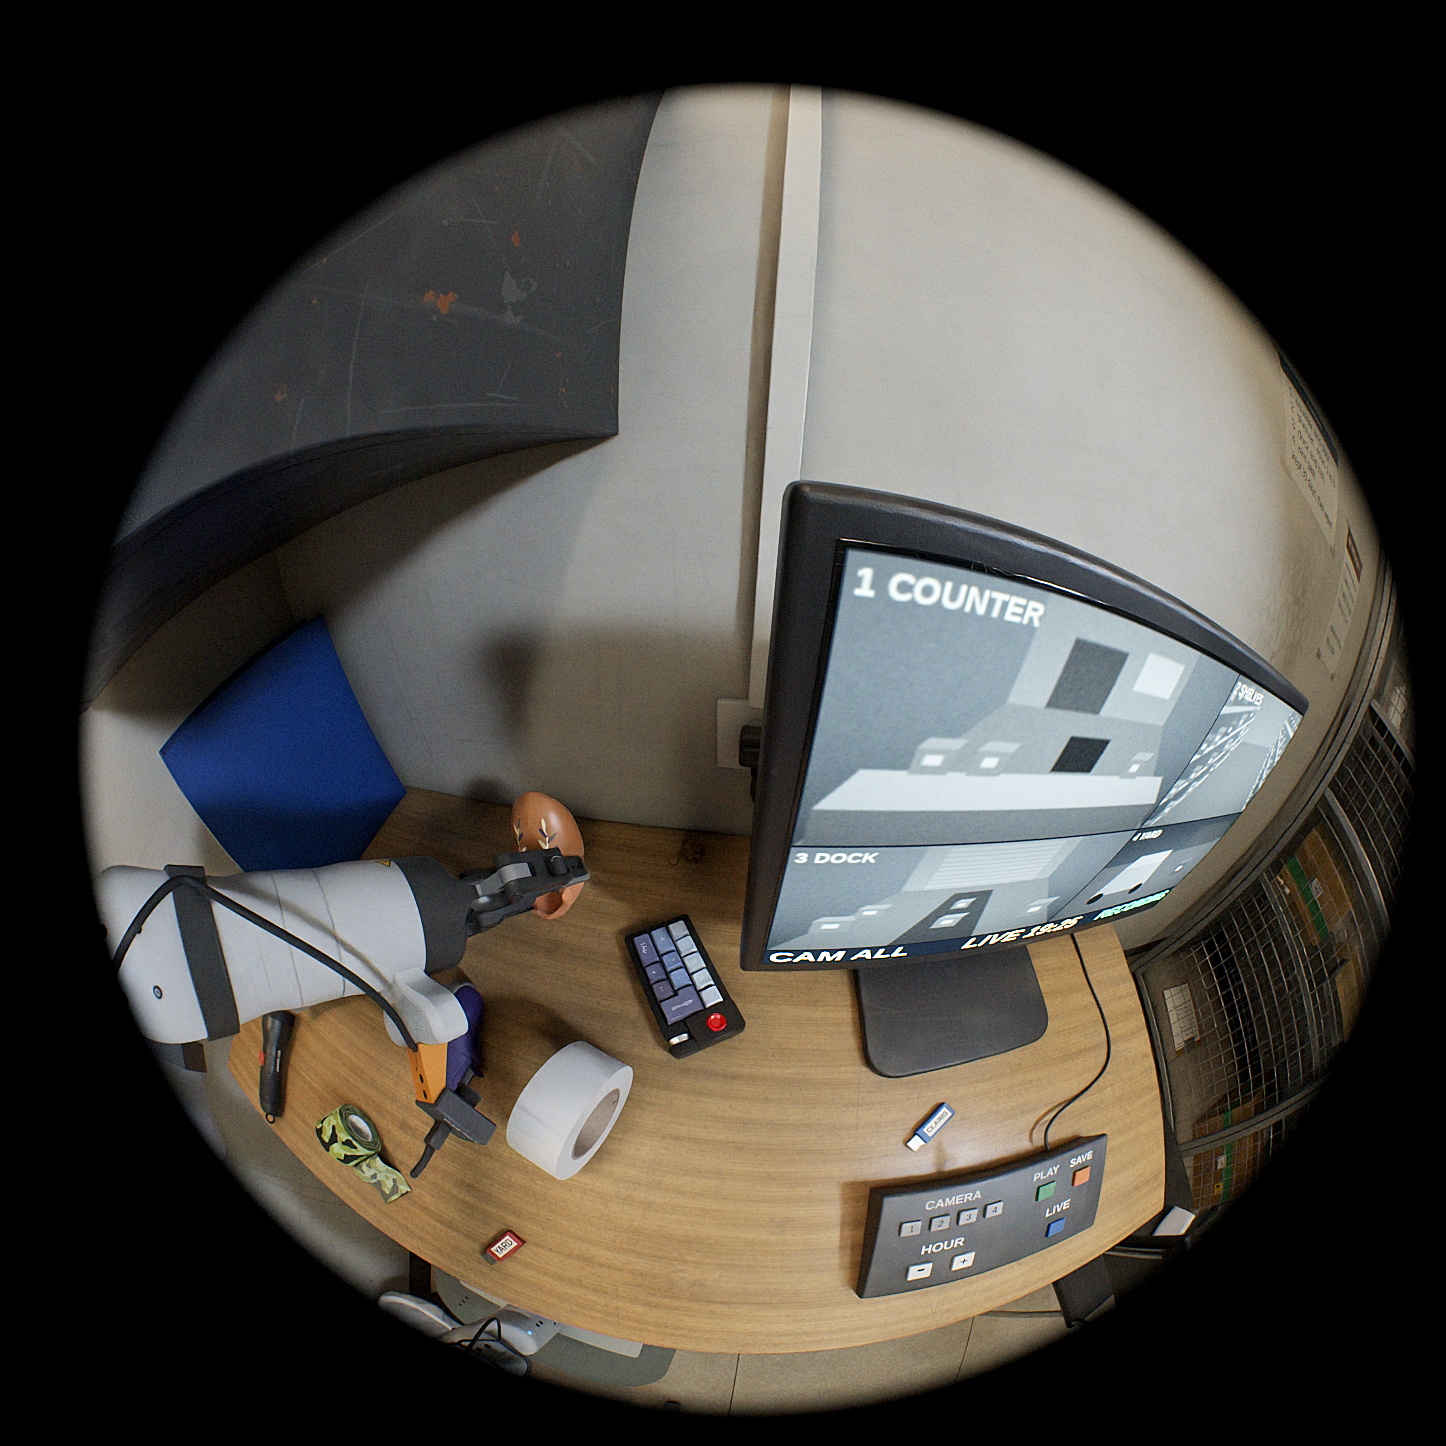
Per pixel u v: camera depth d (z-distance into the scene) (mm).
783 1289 108
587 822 494
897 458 224
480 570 294
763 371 193
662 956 341
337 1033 205
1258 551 152
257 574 220
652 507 262
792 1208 178
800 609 93
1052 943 367
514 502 256
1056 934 255
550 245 65
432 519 257
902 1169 200
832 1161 213
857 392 196
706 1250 142
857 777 128
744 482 248
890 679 104
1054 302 102
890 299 142
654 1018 315
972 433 201
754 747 365
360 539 258
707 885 436
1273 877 418
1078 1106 204
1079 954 346
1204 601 223
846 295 145
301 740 287
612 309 145
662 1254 134
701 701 375
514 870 201
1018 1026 285
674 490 254
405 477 179
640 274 136
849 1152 219
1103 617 86
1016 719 112
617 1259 123
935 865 164
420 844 429
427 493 240
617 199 68
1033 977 325
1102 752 121
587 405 170
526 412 123
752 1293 104
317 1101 128
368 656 356
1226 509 149
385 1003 98
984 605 88
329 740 335
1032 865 171
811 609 93
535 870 218
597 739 416
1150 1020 691
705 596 308
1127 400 136
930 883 175
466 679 374
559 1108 167
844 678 104
